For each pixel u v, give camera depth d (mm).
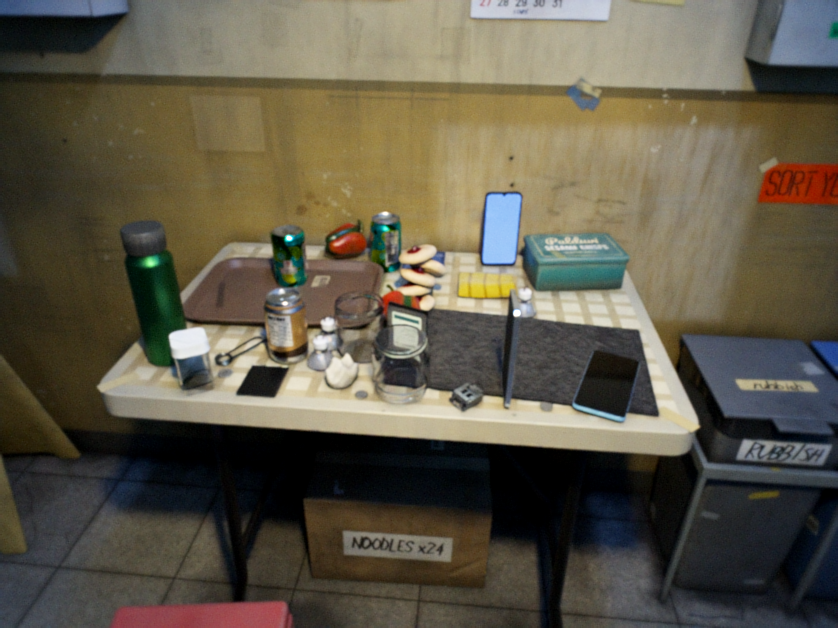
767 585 1442
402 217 1396
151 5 1223
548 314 1162
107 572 1500
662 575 1509
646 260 1392
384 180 1357
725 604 1441
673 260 1386
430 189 1358
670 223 1345
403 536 1396
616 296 1229
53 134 1376
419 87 1253
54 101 1338
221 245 1475
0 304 1623
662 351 1054
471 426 898
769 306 1420
